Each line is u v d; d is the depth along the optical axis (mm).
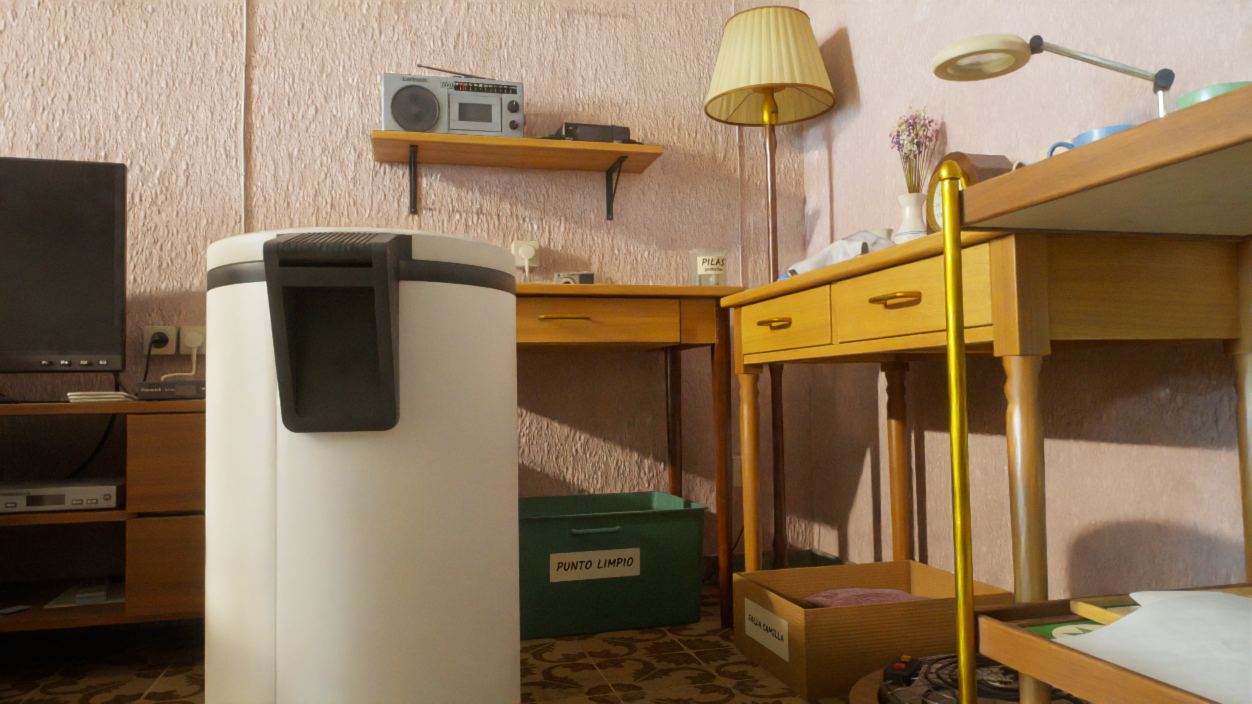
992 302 1077
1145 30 1381
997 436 1727
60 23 2076
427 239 918
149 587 1664
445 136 2079
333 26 2231
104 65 2095
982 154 1630
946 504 1888
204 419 1702
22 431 2015
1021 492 1038
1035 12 1618
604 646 1836
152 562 1668
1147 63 1378
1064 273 1075
